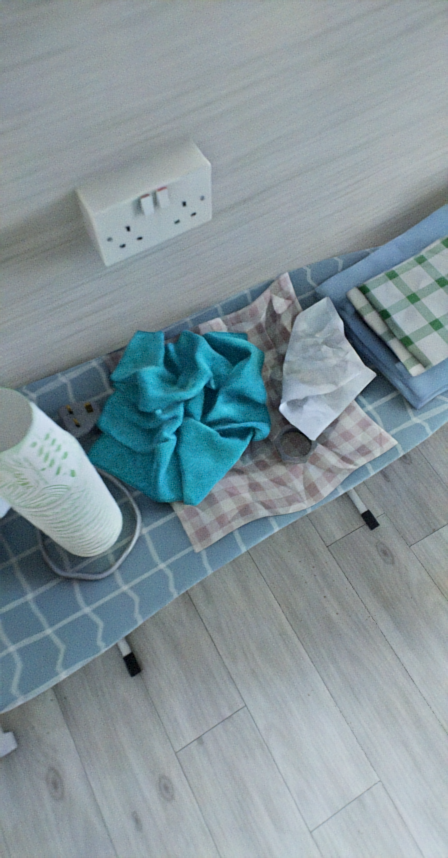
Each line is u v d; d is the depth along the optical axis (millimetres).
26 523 746
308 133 772
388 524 1624
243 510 752
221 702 1456
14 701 674
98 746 1421
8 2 481
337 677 1480
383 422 803
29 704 1453
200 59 604
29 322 791
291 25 629
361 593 1555
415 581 1569
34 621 703
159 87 604
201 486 745
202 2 560
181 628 1517
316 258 1045
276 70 664
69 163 621
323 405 807
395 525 1623
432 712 1457
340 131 802
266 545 1598
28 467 456
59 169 621
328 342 796
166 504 756
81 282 777
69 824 1368
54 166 615
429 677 1485
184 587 721
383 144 877
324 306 801
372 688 1473
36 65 527
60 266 734
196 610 1534
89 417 775
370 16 676
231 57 621
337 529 1617
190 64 602
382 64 745
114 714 1445
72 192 652
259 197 823
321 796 1391
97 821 1370
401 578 1571
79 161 625
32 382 910
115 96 587
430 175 1019
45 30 509
